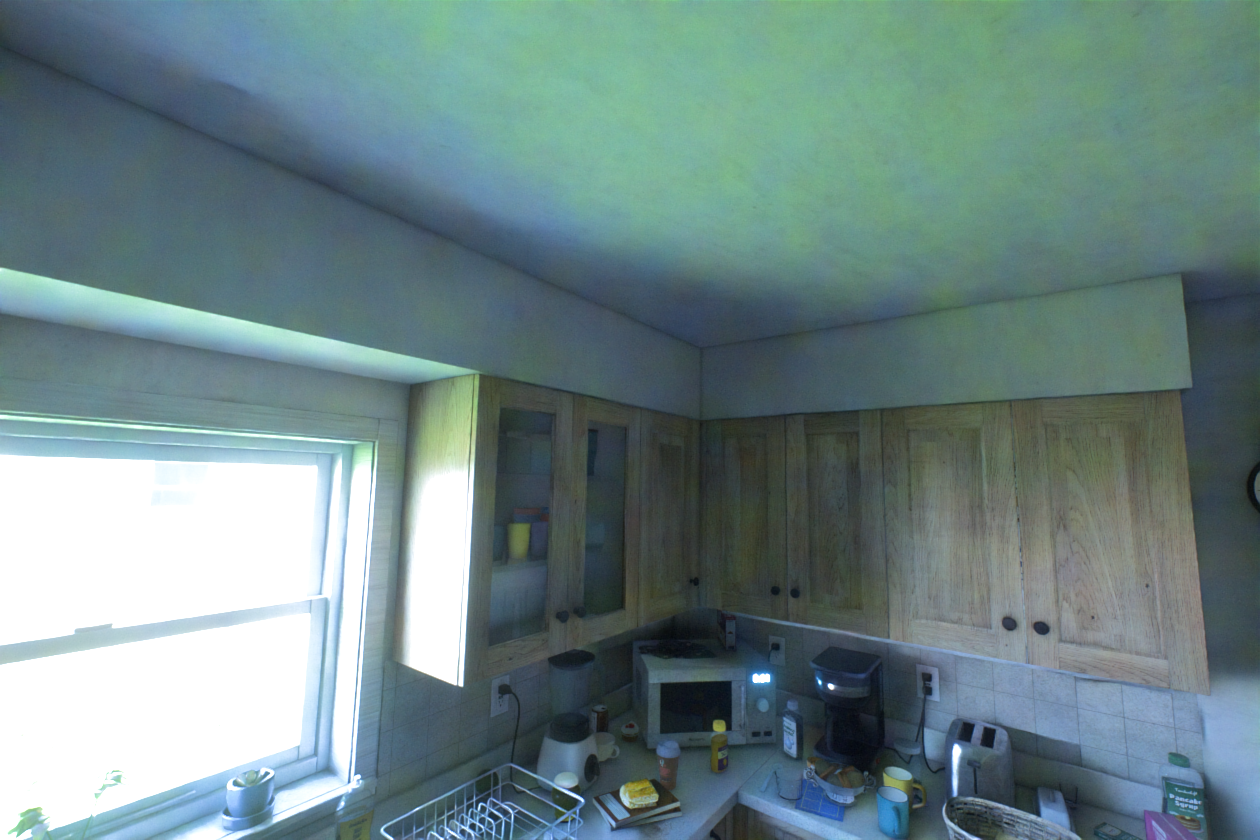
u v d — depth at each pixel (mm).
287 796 1287
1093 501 1468
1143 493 1415
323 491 1492
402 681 1469
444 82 785
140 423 1070
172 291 864
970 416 1662
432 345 1239
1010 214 1128
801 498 1953
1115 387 1457
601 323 1740
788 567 1955
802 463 1964
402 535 1483
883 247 1294
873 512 1801
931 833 1475
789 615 1935
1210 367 1578
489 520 1353
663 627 2492
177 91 815
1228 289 1515
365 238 1125
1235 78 748
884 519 1782
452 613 1314
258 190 971
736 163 969
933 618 1672
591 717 1951
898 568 1738
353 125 885
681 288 1591
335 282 1071
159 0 659
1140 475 1421
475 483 1326
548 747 1661
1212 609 1526
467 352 1316
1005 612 1559
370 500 1432
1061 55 715
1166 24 664
